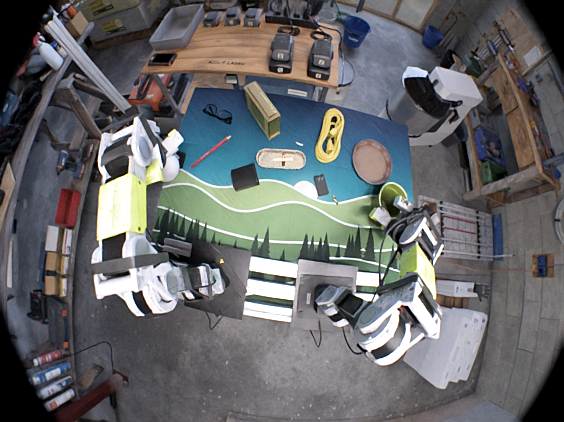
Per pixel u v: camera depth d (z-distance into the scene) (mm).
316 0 1682
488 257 1454
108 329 1154
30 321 994
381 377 1233
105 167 223
